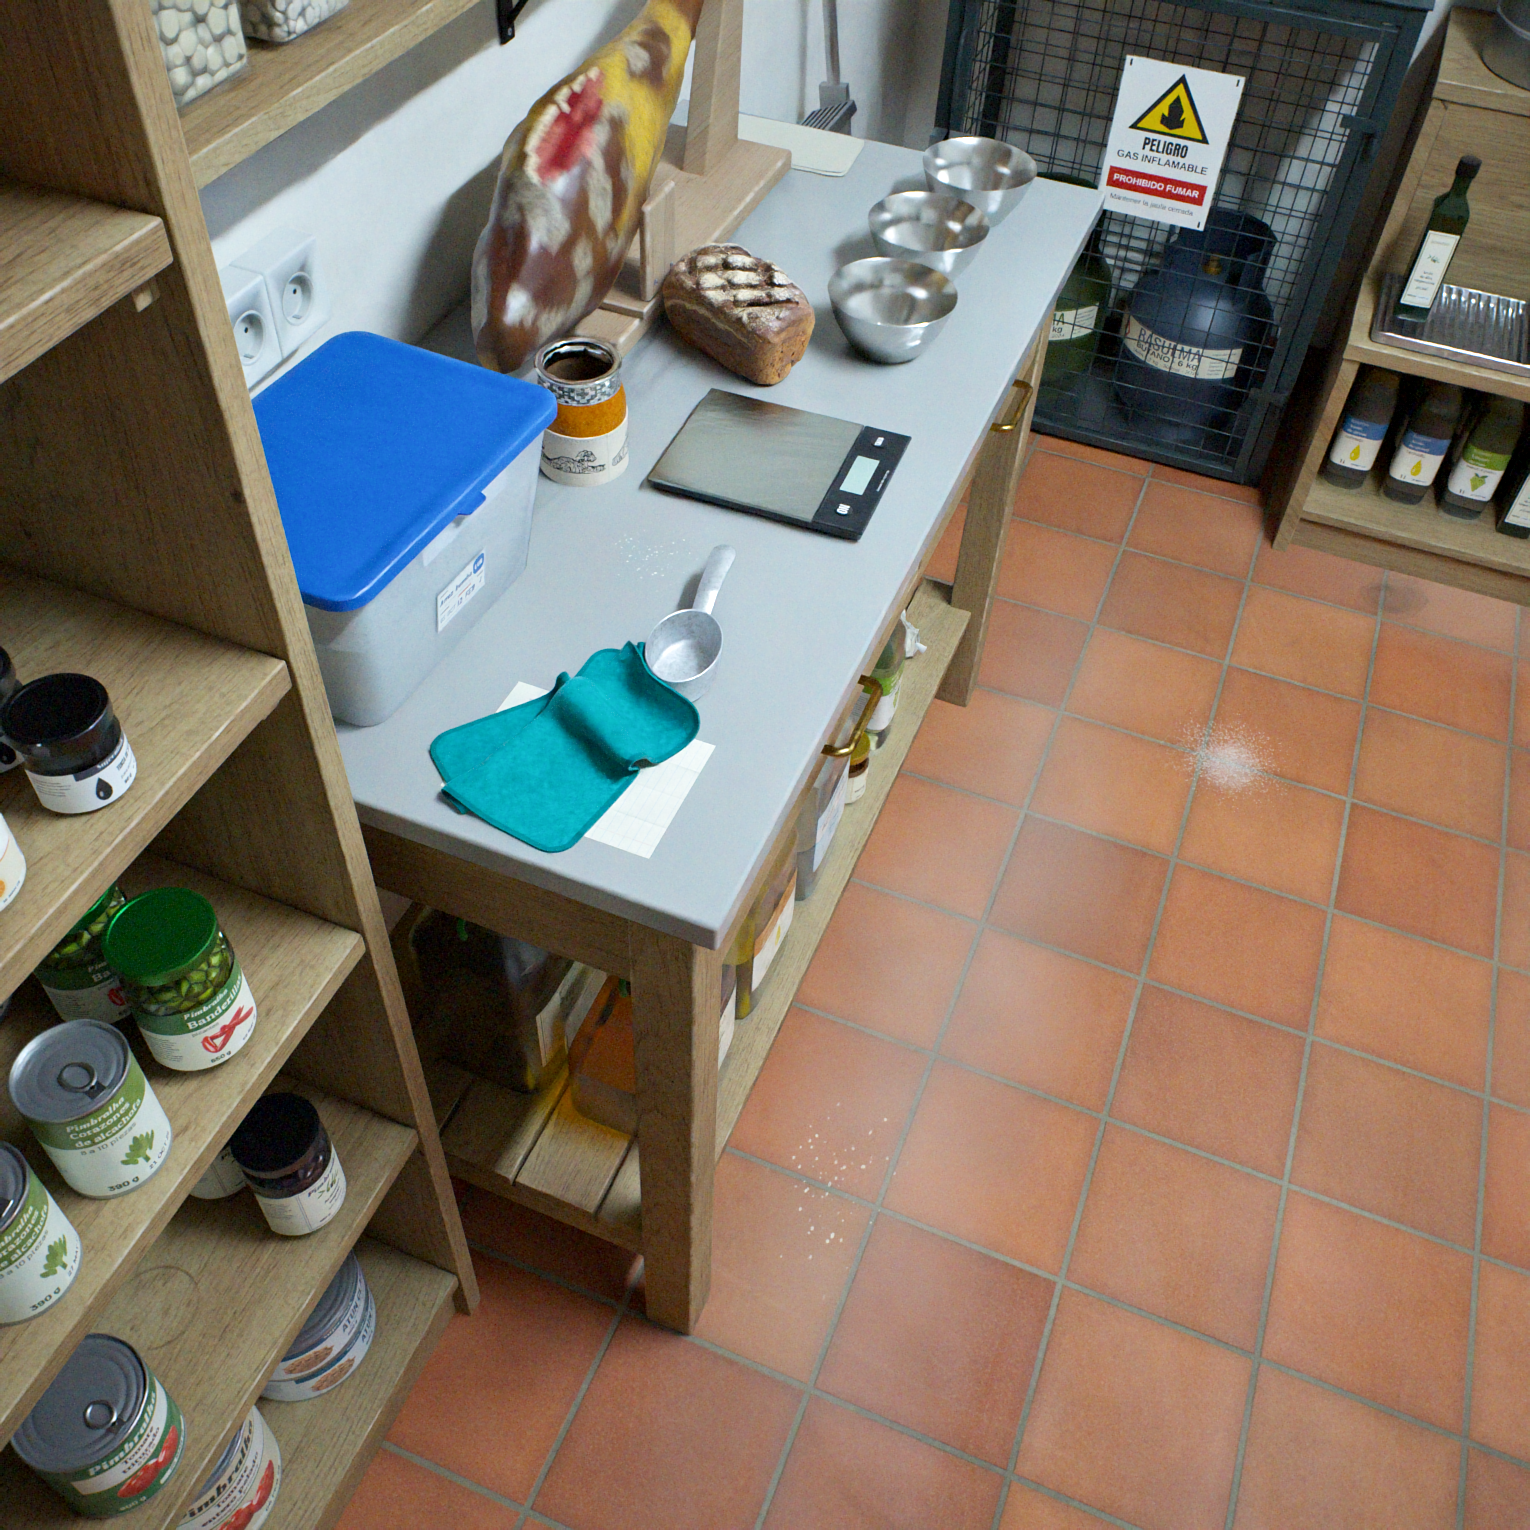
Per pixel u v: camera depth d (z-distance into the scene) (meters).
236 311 1.203
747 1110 1.914
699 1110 1.335
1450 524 2.703
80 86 0.672
